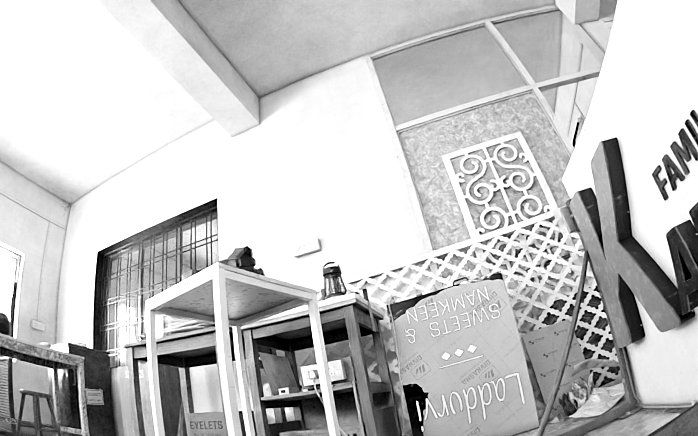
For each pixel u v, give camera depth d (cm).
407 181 256.9
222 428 163.4
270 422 209.1
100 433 237.7
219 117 310.4
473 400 147.4
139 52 262.7
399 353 168.5
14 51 204.1
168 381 243.5
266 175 302.0
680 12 38.6
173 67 251.2
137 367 190.0
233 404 91.3
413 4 275.9
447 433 145.5
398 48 313.1
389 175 263.4
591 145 97.2
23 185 338.4
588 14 247.7
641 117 66.6
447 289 171.7
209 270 110.8
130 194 364.3
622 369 92.7
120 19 198.9
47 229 366.7
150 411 219.0
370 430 141.6
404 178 258.6
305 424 192.4
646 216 75.3
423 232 239.0
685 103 48.4
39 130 293.7
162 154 368.3
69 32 217.5
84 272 349.6
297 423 188.2
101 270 350.5
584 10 244.0
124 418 223.9
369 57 317.6
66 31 215.3
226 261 142.4
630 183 80.2
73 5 197.8
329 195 273.7
